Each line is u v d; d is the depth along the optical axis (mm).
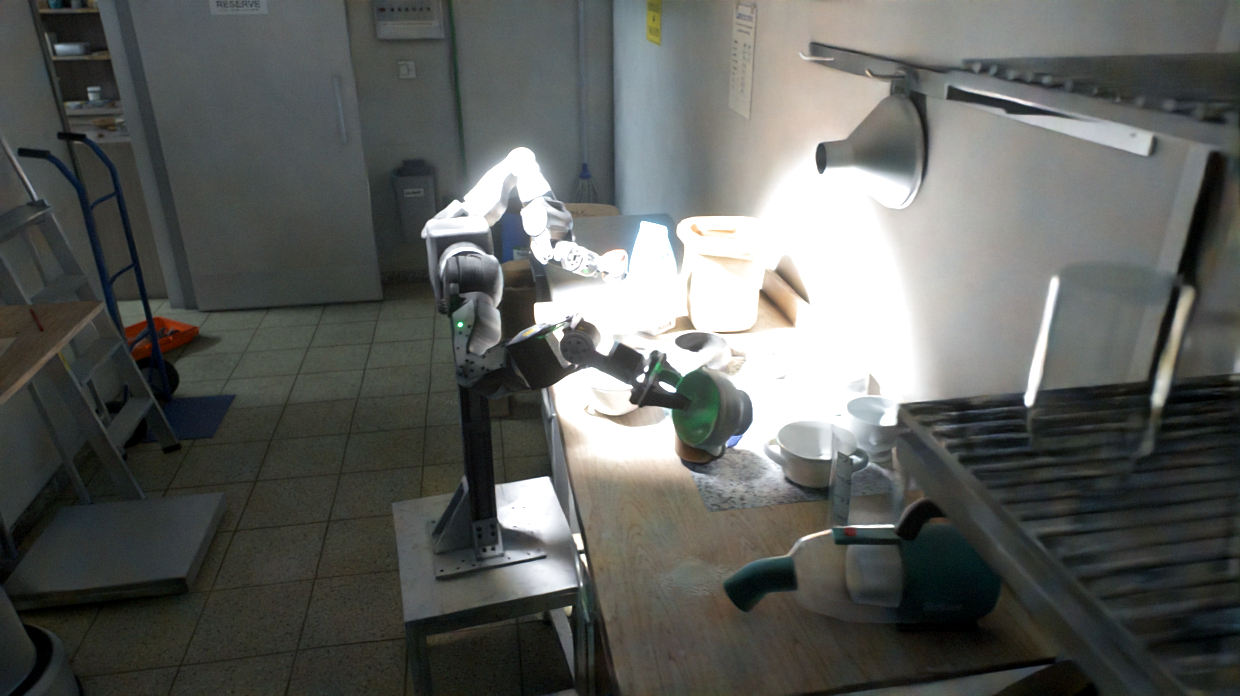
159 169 4313
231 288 4558
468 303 1501
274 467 3169
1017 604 1200
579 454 1573
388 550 2716
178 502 2826
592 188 4905
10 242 2841
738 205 2613
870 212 1731
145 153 4304
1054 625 602
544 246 1777
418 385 3781
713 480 1490
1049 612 607
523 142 4797
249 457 3234
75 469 2862
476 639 2356
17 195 2906
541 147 4825
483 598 1815
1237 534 622
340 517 2880
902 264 1615
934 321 1514
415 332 4327
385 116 4616
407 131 4667
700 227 2191
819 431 1523
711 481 1488
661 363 1336
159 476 3117
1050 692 945
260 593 2533
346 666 2267
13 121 2916
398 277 4985
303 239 4517
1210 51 909
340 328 4380
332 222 4506
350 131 4335
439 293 1654
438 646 2332
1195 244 947
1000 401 811
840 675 1082
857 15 1724
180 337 4138
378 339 4248
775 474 1507
